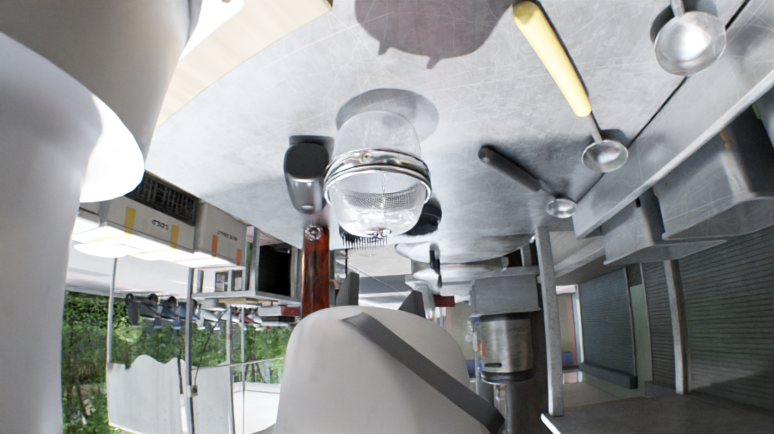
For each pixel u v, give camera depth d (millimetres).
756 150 144
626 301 6657
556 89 185
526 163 290
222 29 112
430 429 81
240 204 350
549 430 1993
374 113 199
